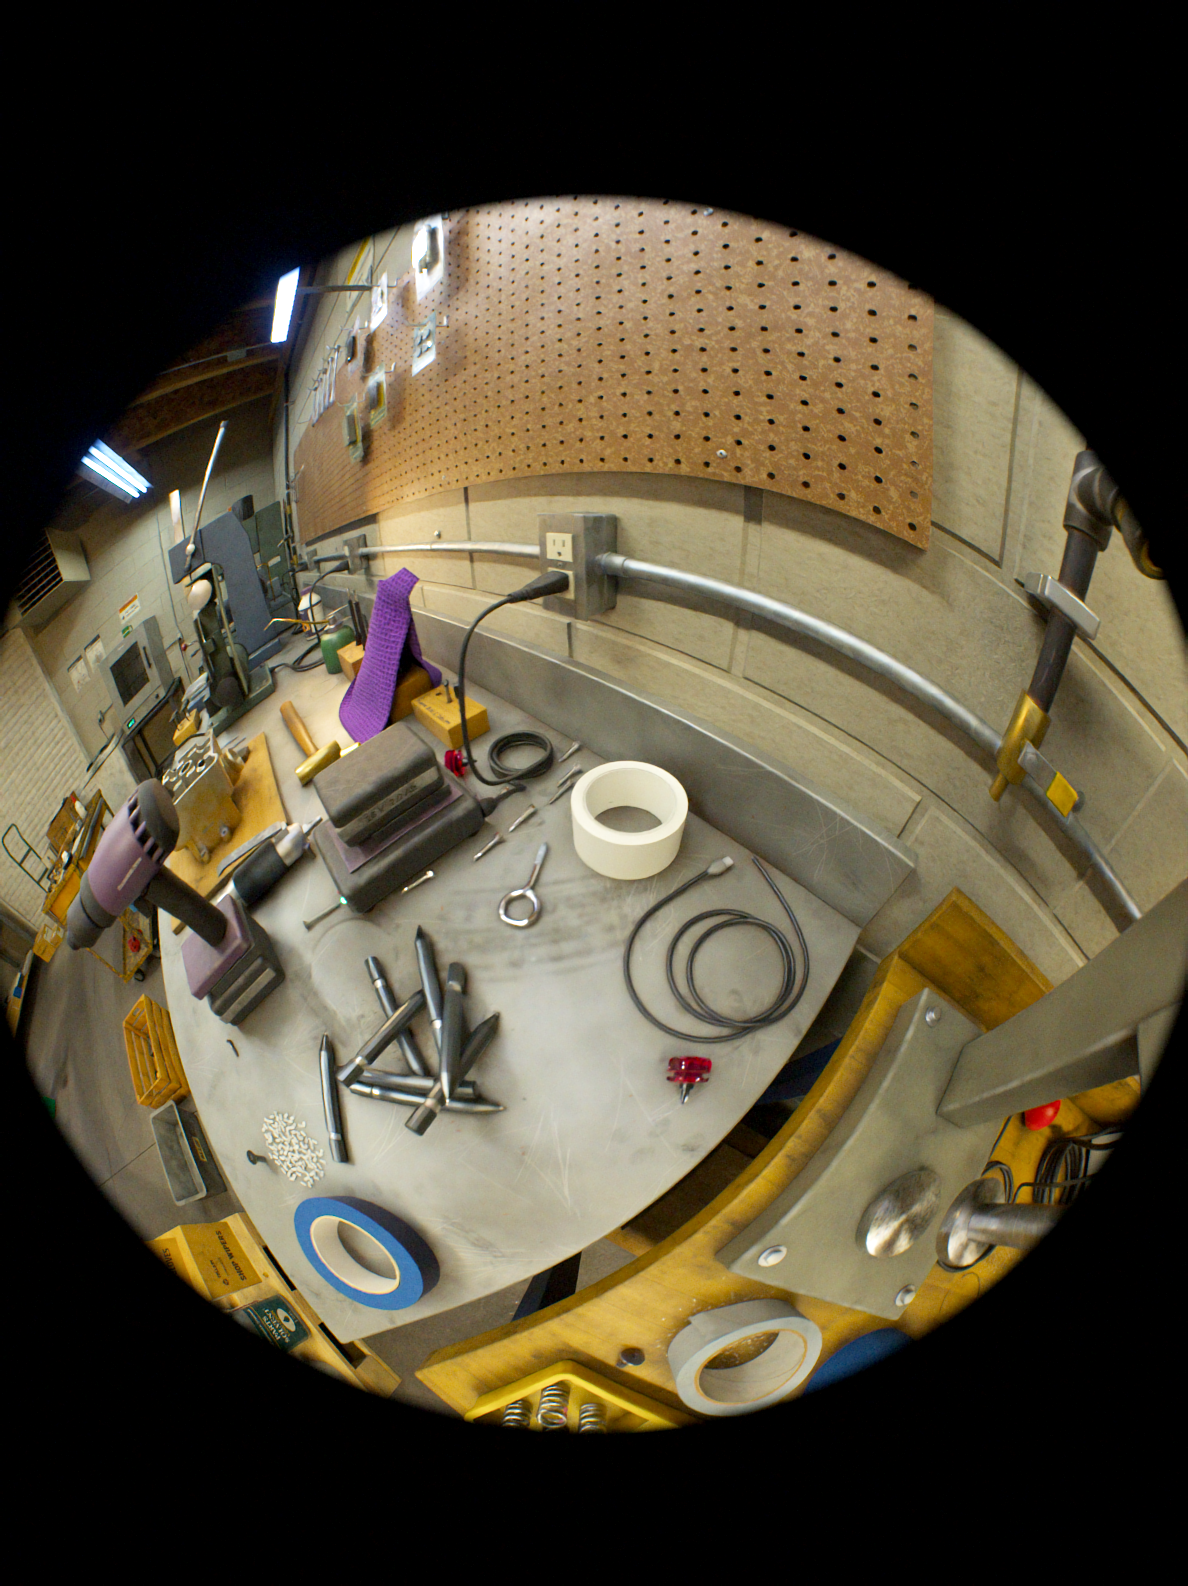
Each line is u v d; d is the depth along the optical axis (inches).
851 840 11.33
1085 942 3.74
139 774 59.15
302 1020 10.21
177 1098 18.62
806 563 8.81
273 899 13.54
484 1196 6.92
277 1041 9.34
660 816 16.21
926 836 10.19
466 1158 7.86
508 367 7.48
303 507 36.37
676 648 14.37
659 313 3.22
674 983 11.75
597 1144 8.44
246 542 22.82
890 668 8.17
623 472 10.53
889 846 10.25
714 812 15.57
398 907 13.74
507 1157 8.03
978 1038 6.05
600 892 14.24
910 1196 3.28
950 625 6.28
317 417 15.48
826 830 11.96
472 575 20.39
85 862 18.13
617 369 6.12
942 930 9.38
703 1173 23.35
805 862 13.33
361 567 29.45
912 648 7.77
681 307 2.72
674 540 11.40
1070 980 2.66
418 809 14.00
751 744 14.37
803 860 13.36
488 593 20.55
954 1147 4.04
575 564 12.66
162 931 10.97
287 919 12.97
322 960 11.99
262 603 30.39
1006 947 6.90
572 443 9.75
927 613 6.72
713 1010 11.22
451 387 9.46
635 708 15.56
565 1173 7.74
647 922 13.42
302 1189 5.13
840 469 5.70
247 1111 6.66
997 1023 7.33
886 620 7.97
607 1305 3.61
